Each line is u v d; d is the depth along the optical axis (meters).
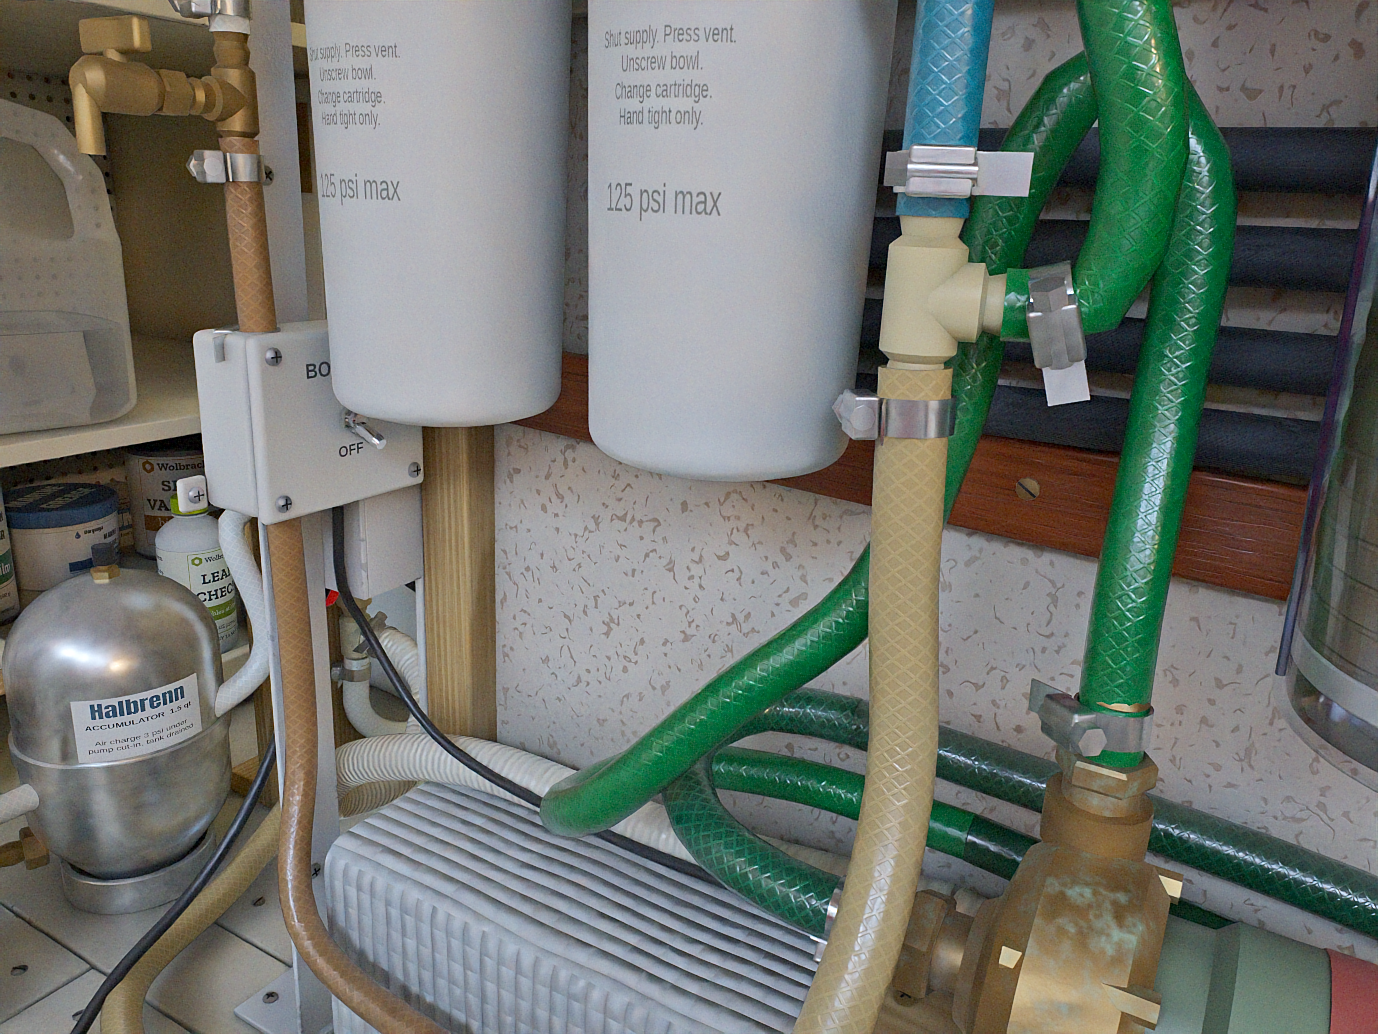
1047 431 0.329
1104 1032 0.236
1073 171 0.308
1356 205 0.292
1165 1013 0.243
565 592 0.478
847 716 0.389
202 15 0.355
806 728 0.397
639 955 0.380
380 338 0.335
